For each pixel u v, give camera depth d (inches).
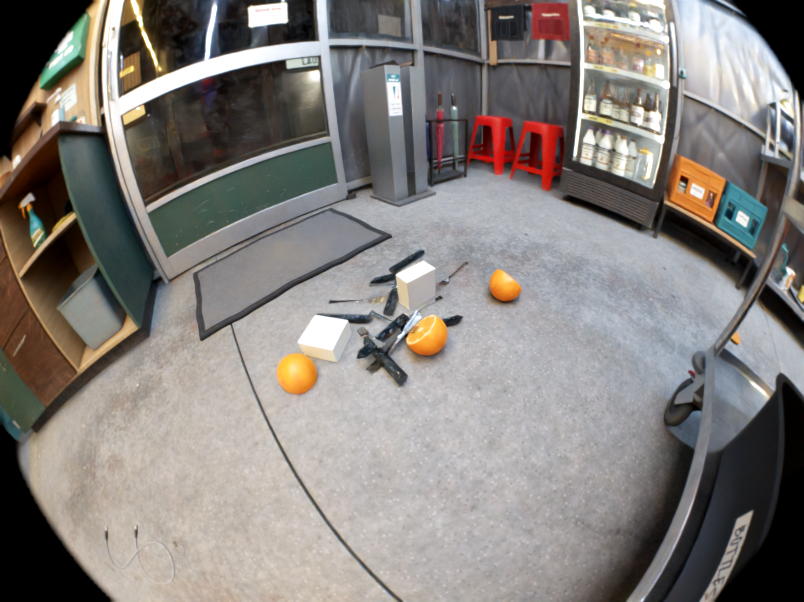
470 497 14.46
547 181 61.50
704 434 6.97
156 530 8.00
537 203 54.76
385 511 13.96
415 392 21.68
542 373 22.02
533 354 23.81
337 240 43.37
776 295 22.41
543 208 52.42
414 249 39.98
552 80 56.96
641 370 20.19
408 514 13.77
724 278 30.38
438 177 65.78
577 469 14.61
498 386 21.52
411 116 46.71
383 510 14.02
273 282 35.00
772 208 17.89
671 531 4.15
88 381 17.90
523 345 24.78
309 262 38.46
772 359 12.68
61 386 11.54
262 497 13.88
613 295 29.44
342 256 38.78
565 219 48.04
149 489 10.99
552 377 21.54
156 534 7.66
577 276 33.01
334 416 20.00
